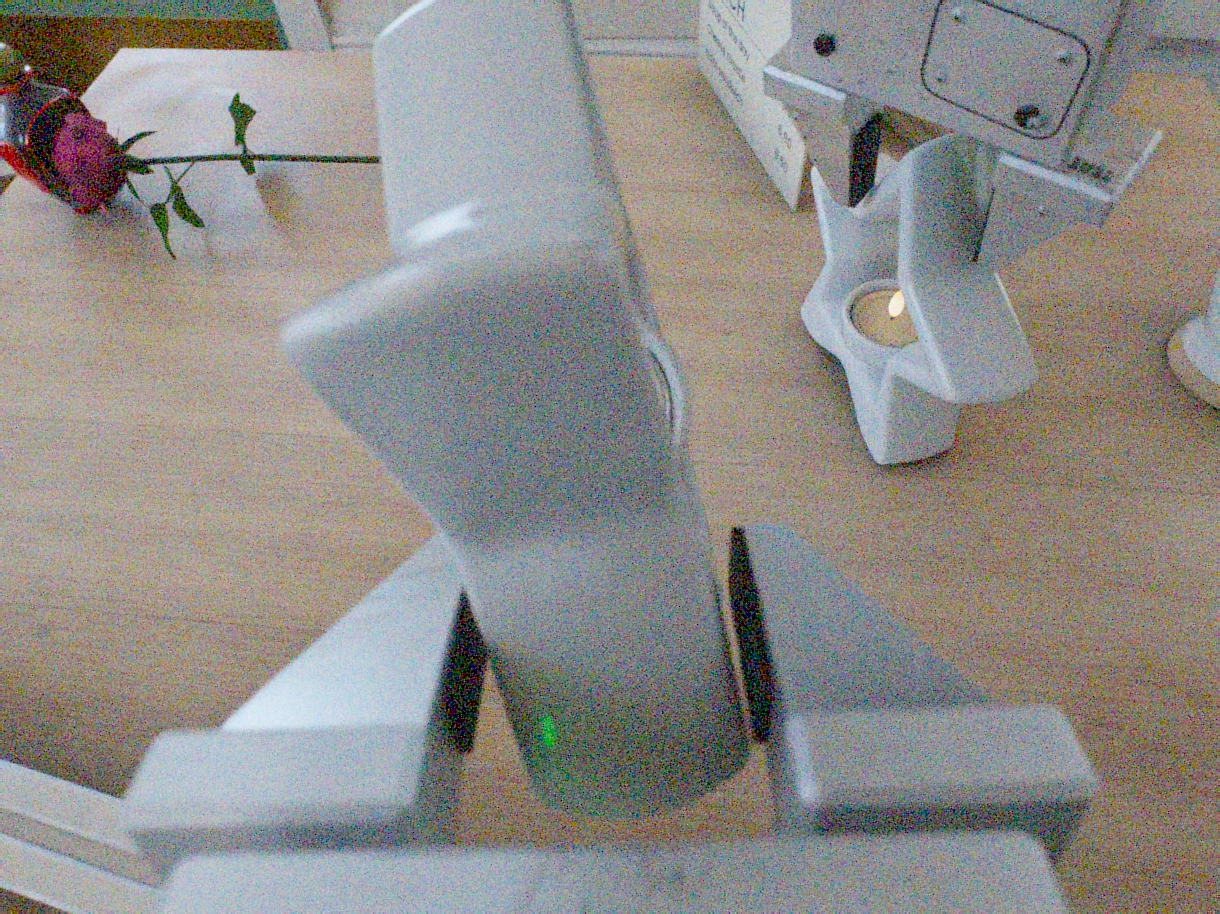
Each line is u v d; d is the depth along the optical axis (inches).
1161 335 14.39
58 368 14.81
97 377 14.65
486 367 3.04
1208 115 17.96
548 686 4.42
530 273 2.76
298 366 3.00
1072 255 15.59
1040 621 11.47
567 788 4.58
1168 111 18.08
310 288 15.76
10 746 10.94
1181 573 11.81
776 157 16.59
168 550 12.58
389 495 13.02
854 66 8.71
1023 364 10.34
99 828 9.20
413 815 3.40
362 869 2.96
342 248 16.38
